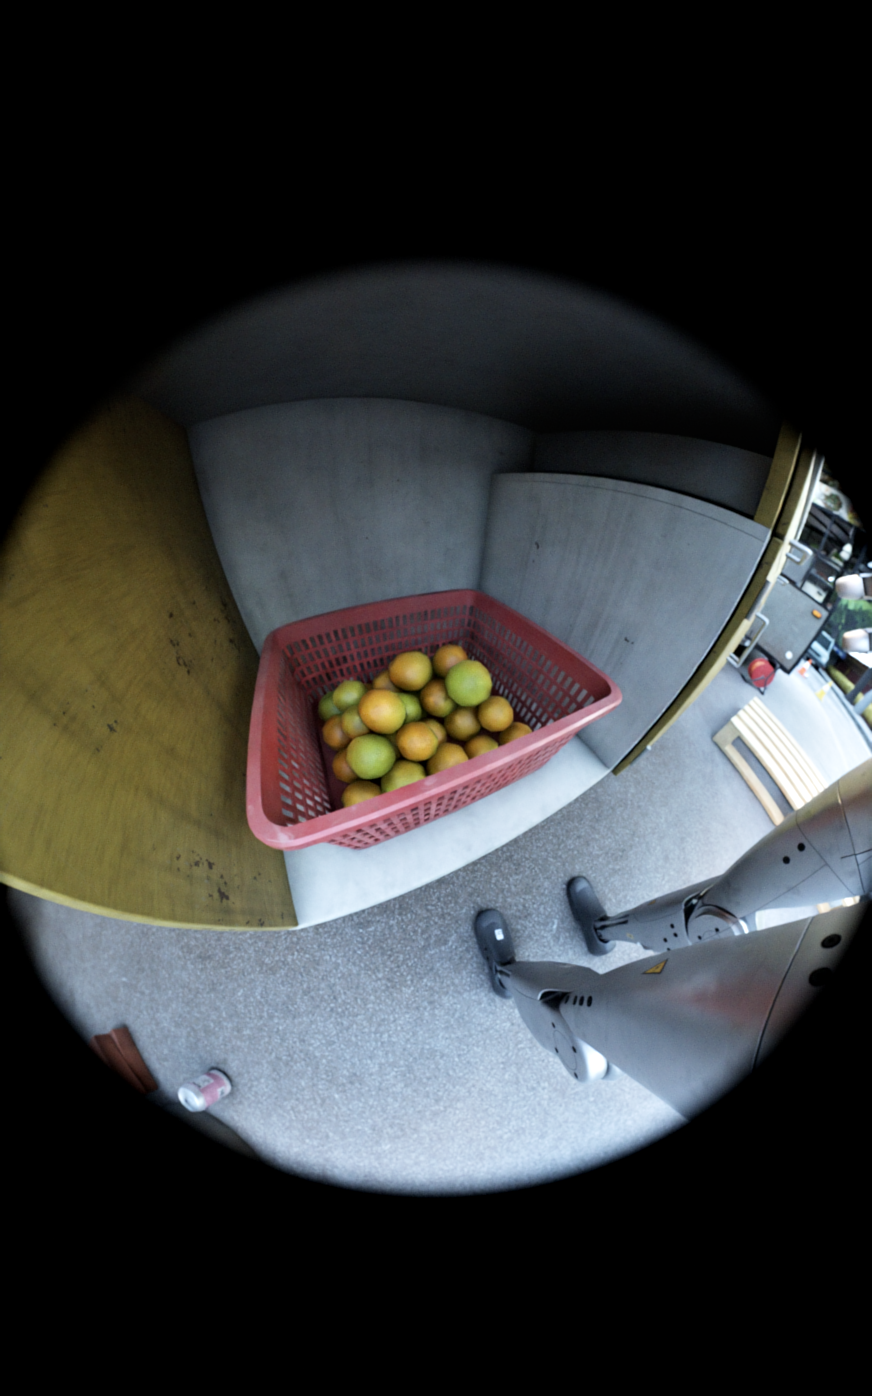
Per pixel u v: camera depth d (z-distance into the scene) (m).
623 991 0.072
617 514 0.203
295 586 0.369
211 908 0.110
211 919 0.104
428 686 0.350
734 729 0.664
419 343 0.077
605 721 0.350
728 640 0.158
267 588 0.345
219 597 0.266
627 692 0.297
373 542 0.374
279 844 0.132
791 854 0.071
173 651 0.154
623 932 0.291
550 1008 0.130
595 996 0.090
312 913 0.226
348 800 0.278
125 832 0.070
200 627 0.208
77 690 0.054
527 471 0.352
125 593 0.089
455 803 0.281
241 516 0.242
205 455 0.147
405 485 0.317
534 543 0.345
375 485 0.300
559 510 0.272
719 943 0.050
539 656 0.344
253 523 0.260
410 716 0.327
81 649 0.056
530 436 0.290
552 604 0.370
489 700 0.344
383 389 0.163
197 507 0.183
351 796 0.280
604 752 0.367
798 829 0.071
